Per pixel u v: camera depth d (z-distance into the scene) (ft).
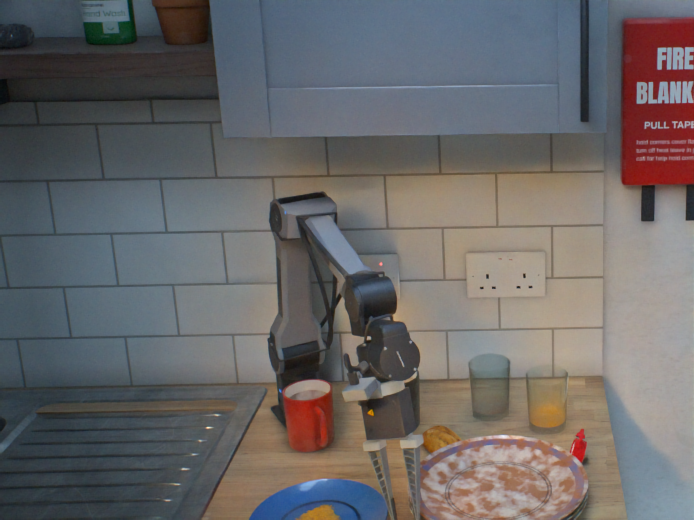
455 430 5.683
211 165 5.878
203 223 5.975
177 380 6.252
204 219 5.968
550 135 5.876
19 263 6.017
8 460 5.451
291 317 5.574
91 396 6.113
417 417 5.684
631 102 5.726
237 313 6.138
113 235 5.982
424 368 6.268
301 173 5.904
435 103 4.741
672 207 6.049
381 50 4.692
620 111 5.879
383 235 6.022
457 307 6.160
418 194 5.956
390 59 4.704
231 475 5.257
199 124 5.810
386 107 4.741
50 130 5.799
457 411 5.897
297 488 5.028
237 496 5.068
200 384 6.263
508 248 6.063
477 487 4.970
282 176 5.907
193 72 5.099
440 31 4.674
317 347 5.722
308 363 5.729
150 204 5.935
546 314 6.187
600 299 6.168
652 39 5.630
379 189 5.942
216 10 4.598
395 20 4.655
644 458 6.516
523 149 5.895
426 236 6.030
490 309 6.169
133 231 5.978
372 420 4.599
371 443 4.637
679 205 6.047
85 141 5.822
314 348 5.712
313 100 4.724
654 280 6.177
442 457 5.180
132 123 5.799
